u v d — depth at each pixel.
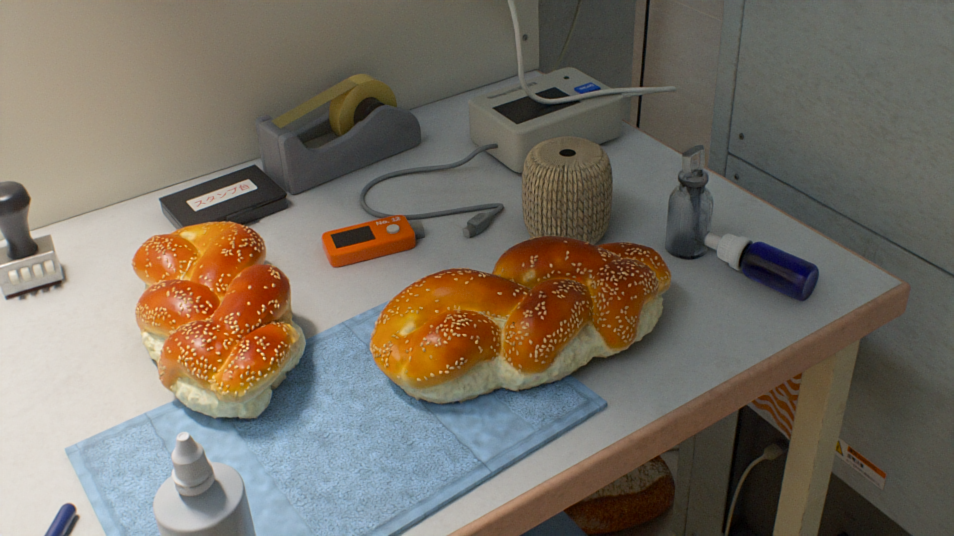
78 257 0.821
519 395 0.659
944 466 1.011
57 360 0.711
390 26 0.971
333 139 0.932
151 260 0.729
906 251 0.968
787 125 1.047
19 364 0.709
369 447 0.624
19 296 0.778
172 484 0.497
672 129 2.752
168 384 0.650
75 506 0.588
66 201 0.863
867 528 1.197
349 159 0.914
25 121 0.814
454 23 1.013
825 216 1.042
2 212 0.739
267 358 0.629
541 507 0.601
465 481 0.598
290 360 0.660
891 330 1.014
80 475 0.612
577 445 0.625
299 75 0.938
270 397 0.650
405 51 0.994
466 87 1.057
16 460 0.630
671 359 0.690
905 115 0.917
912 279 0.970
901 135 0.928
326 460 0.616
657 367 0.683
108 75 0.836
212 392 0.632
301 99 0.951
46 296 0.777
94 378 0.694
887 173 0.955
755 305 0.737
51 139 0.833
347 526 0.572
